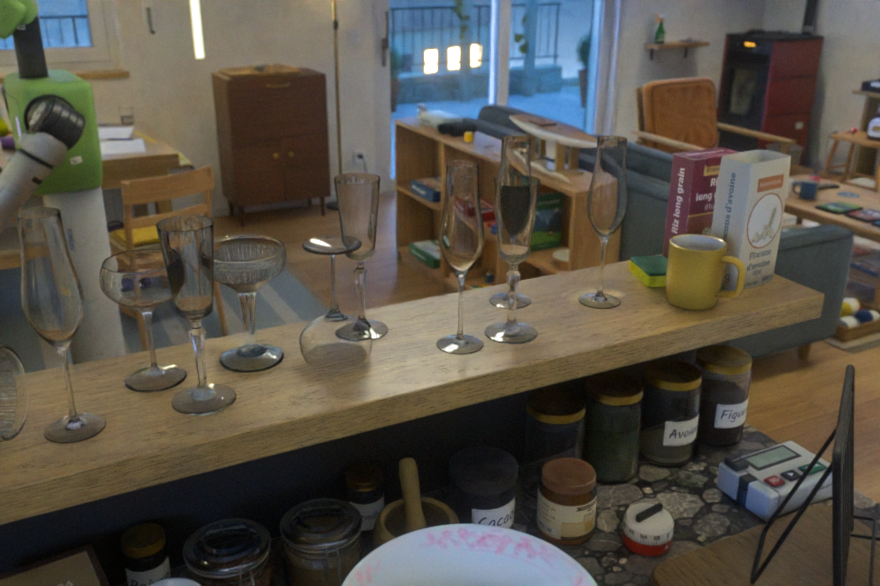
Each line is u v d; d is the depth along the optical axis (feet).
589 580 2.488
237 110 17.077
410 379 3.512
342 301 14.360
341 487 4.049
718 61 23.832
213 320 13.575
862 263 14.647
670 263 4.202
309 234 17.666
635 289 4.445
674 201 4.664
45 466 2.921
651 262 4.590
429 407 3.484
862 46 21.528
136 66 17.082
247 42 17.896
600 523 4.085
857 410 11.083
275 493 3.892
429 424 4.165
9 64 16.584
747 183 4.205
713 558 3.749
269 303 14.228
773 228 4.404
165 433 3.118
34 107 7.166
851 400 3.643
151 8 16.709
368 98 19.514
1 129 14.197
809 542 3.855
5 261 12.093
